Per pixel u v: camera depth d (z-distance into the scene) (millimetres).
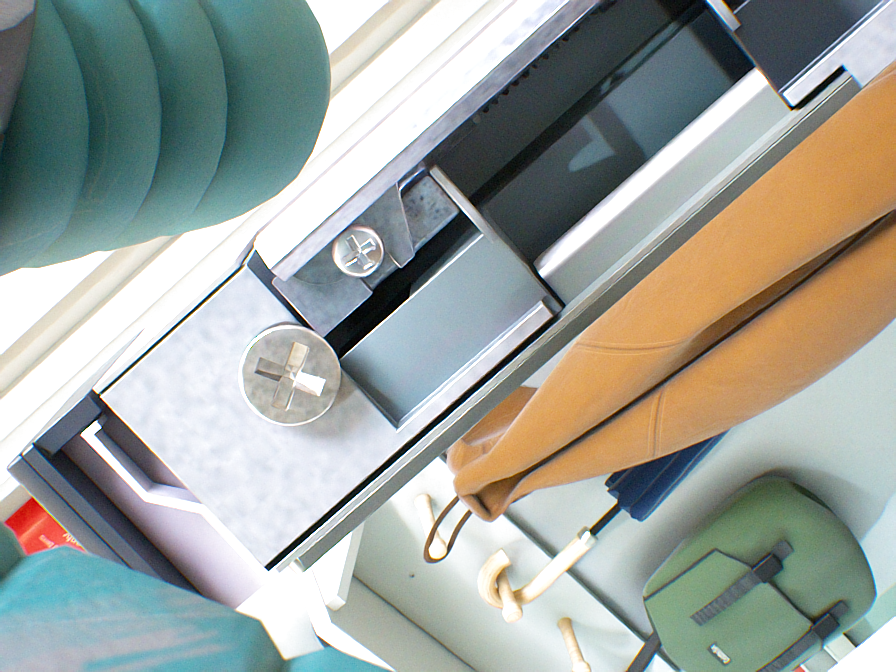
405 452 108
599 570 1836
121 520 109
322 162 1339
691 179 106
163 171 70
